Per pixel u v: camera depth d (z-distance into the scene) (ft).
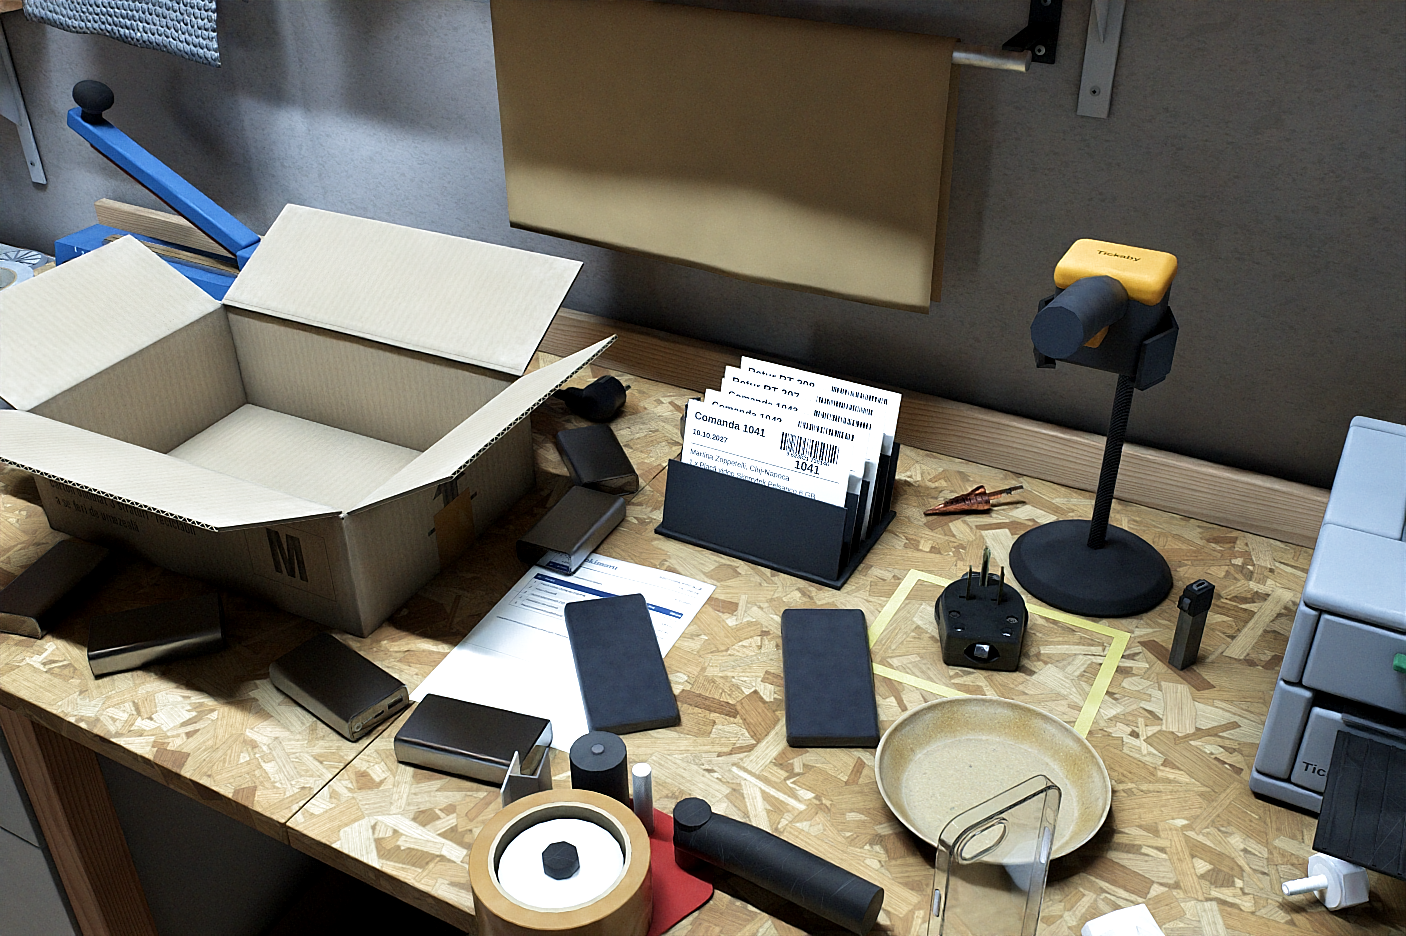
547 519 3.629
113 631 3.250
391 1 4.340
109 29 5.053
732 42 3.497
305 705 3.092
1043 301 2.889
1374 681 2.569
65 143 5.508
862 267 3.617
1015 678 3.173
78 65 5.237
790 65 3.445
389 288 3.982
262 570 3.376
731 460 3.607
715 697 3.130
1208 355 3.574
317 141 4.803
